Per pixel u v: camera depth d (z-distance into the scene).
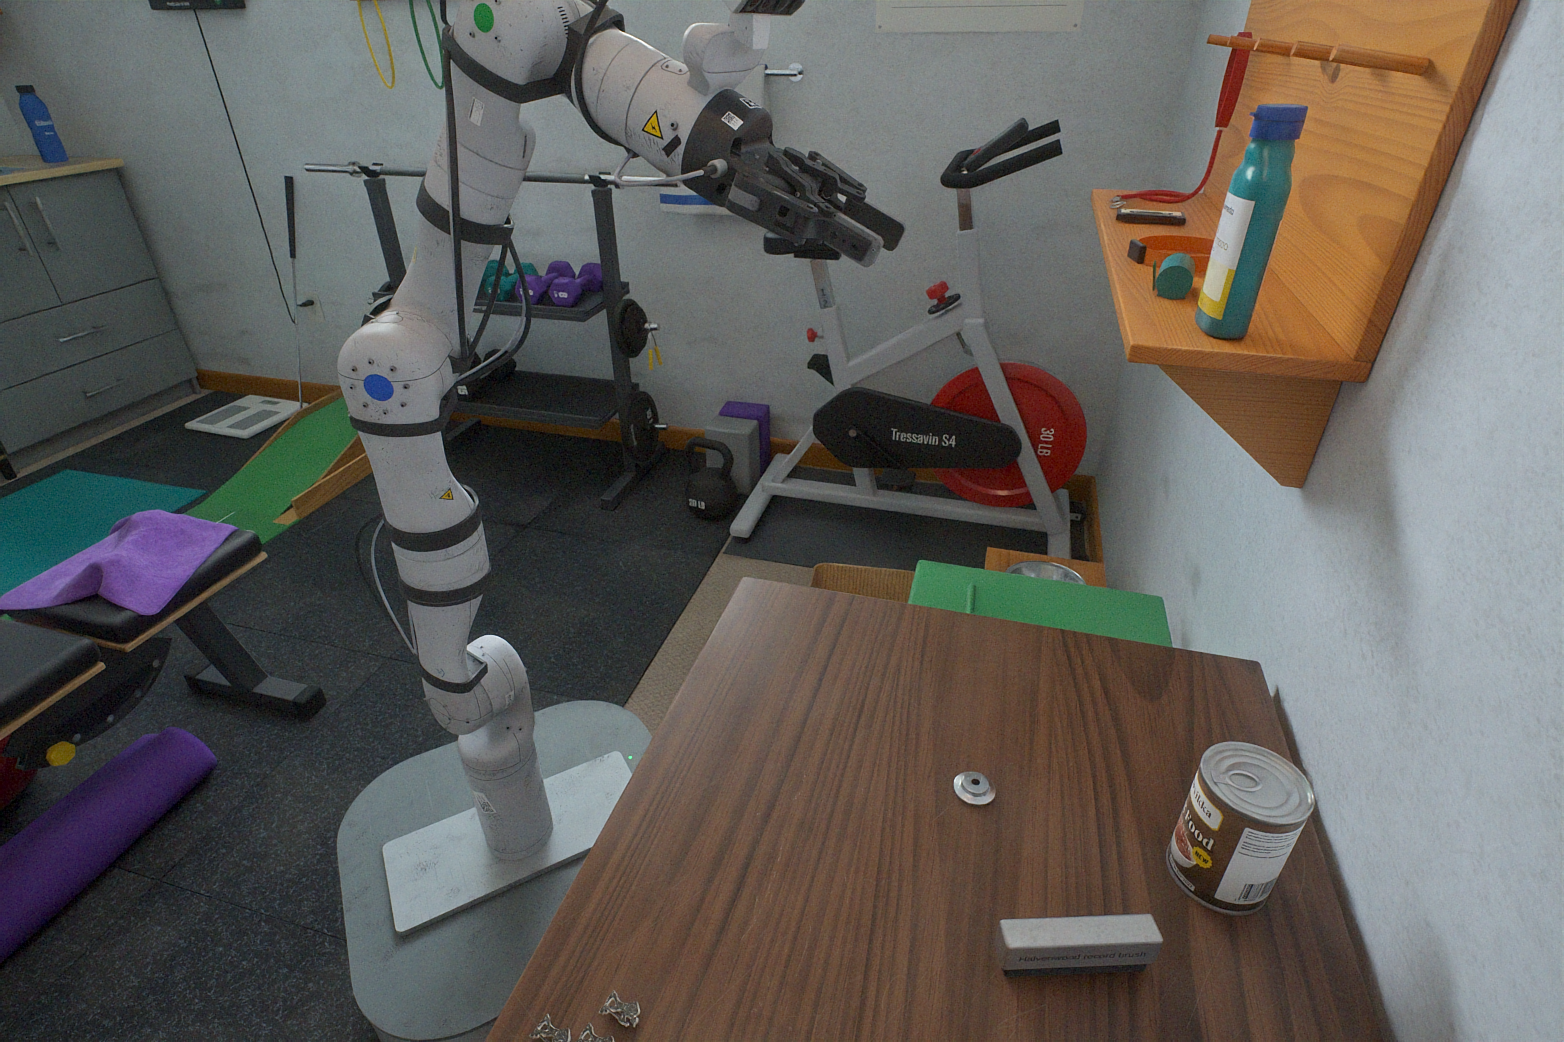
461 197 0.653
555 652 1.940
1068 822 0.698
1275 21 1.164
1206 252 1.092
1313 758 0.753
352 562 2.272
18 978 1.283
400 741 1.702
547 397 2.583
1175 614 1.318
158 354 3.136
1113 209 1.357
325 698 1.793
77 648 1.304
